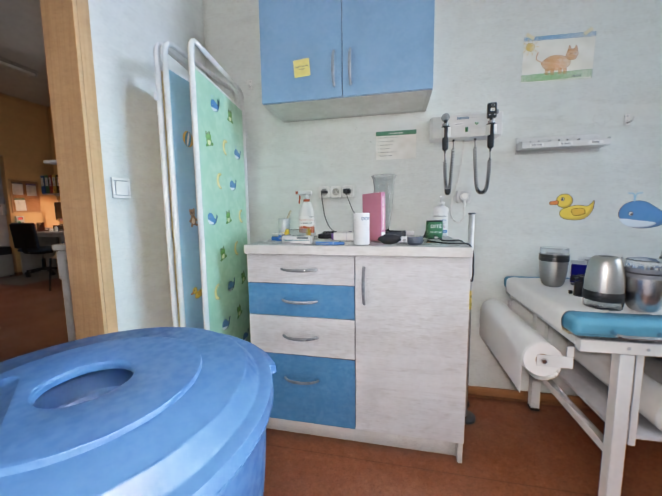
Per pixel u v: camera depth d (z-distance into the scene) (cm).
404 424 119.5
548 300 107.9
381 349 118.2
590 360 125.6
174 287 123.0
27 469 31.8
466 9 143.9
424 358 115.0
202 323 137.3
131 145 125.3
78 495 29.0
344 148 163.1
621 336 85.2
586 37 135.2
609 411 95.0
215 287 130.9
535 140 143.5
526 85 142.2
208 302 124.4
